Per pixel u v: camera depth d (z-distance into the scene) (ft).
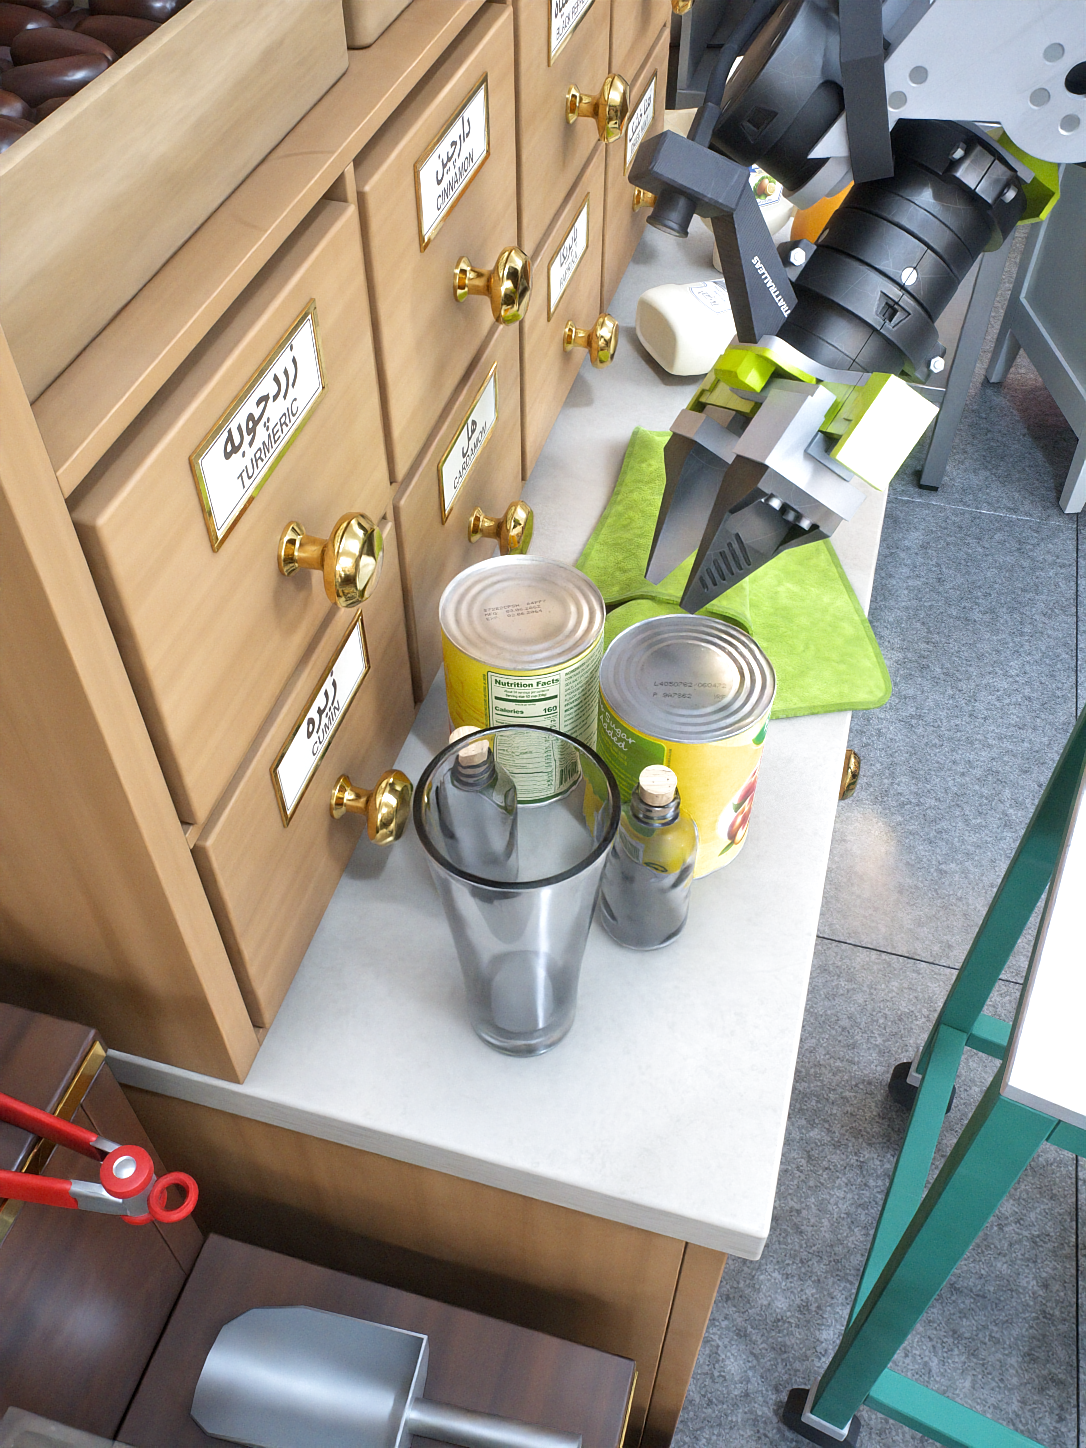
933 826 5.616
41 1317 1.511
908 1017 4.991
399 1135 1.684
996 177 1.489
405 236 1.632
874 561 2.443
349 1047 1.762
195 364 1.239
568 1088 1.721
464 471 2.101
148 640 1.199
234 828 1.485
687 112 5.663
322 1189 1.943
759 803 2.047
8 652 1.125
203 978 1.520
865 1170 4.584
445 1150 1.675
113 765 1.215
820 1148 4.638
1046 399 7.795
